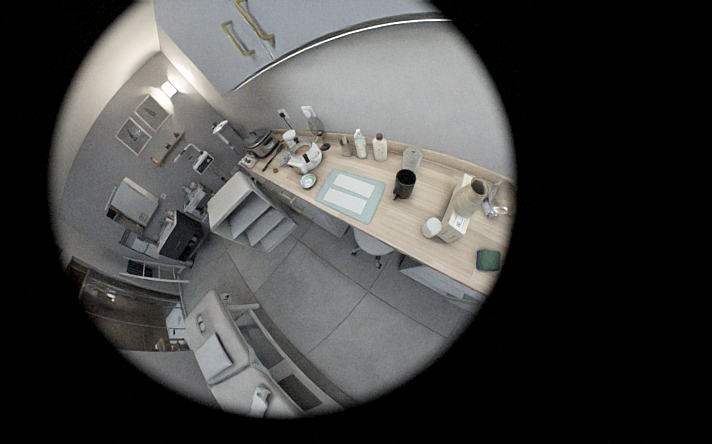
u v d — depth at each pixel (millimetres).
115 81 721
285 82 709
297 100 790
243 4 152
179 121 1644
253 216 1283
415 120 391
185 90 1523
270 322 1073
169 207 1906
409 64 250
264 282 1410
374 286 869
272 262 1524
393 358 380
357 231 823
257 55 288
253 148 1095
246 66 349
